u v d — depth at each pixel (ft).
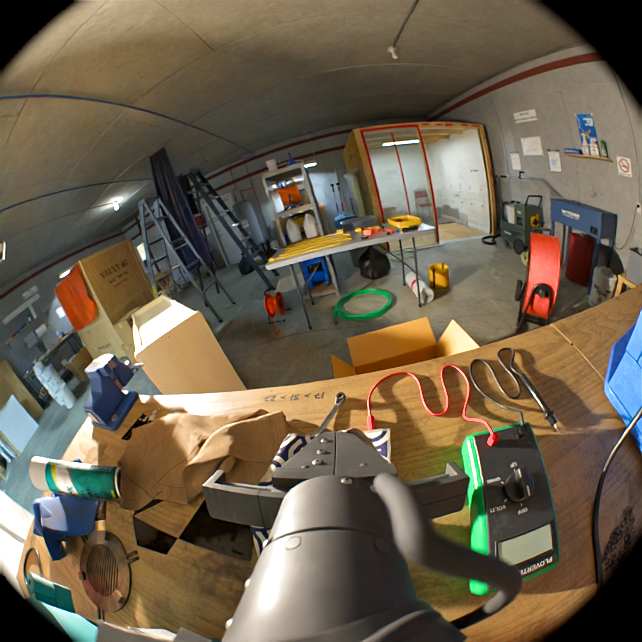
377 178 15.789
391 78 6.312
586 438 0.335
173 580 0.365
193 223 9.654
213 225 19.766
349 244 5.673
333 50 4.018
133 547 0.465
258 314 9.520
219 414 1.175
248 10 1.527
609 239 2.573
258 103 7.437
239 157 16.012
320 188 17.418
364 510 0.215
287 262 6.059
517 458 0.422
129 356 7.833
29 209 3.745
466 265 8.046
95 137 3.745
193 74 3.595
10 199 2.162
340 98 8.680
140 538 0.518
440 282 6.966
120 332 7.037
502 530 0.272
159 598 0.266
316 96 8.036
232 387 4.162
